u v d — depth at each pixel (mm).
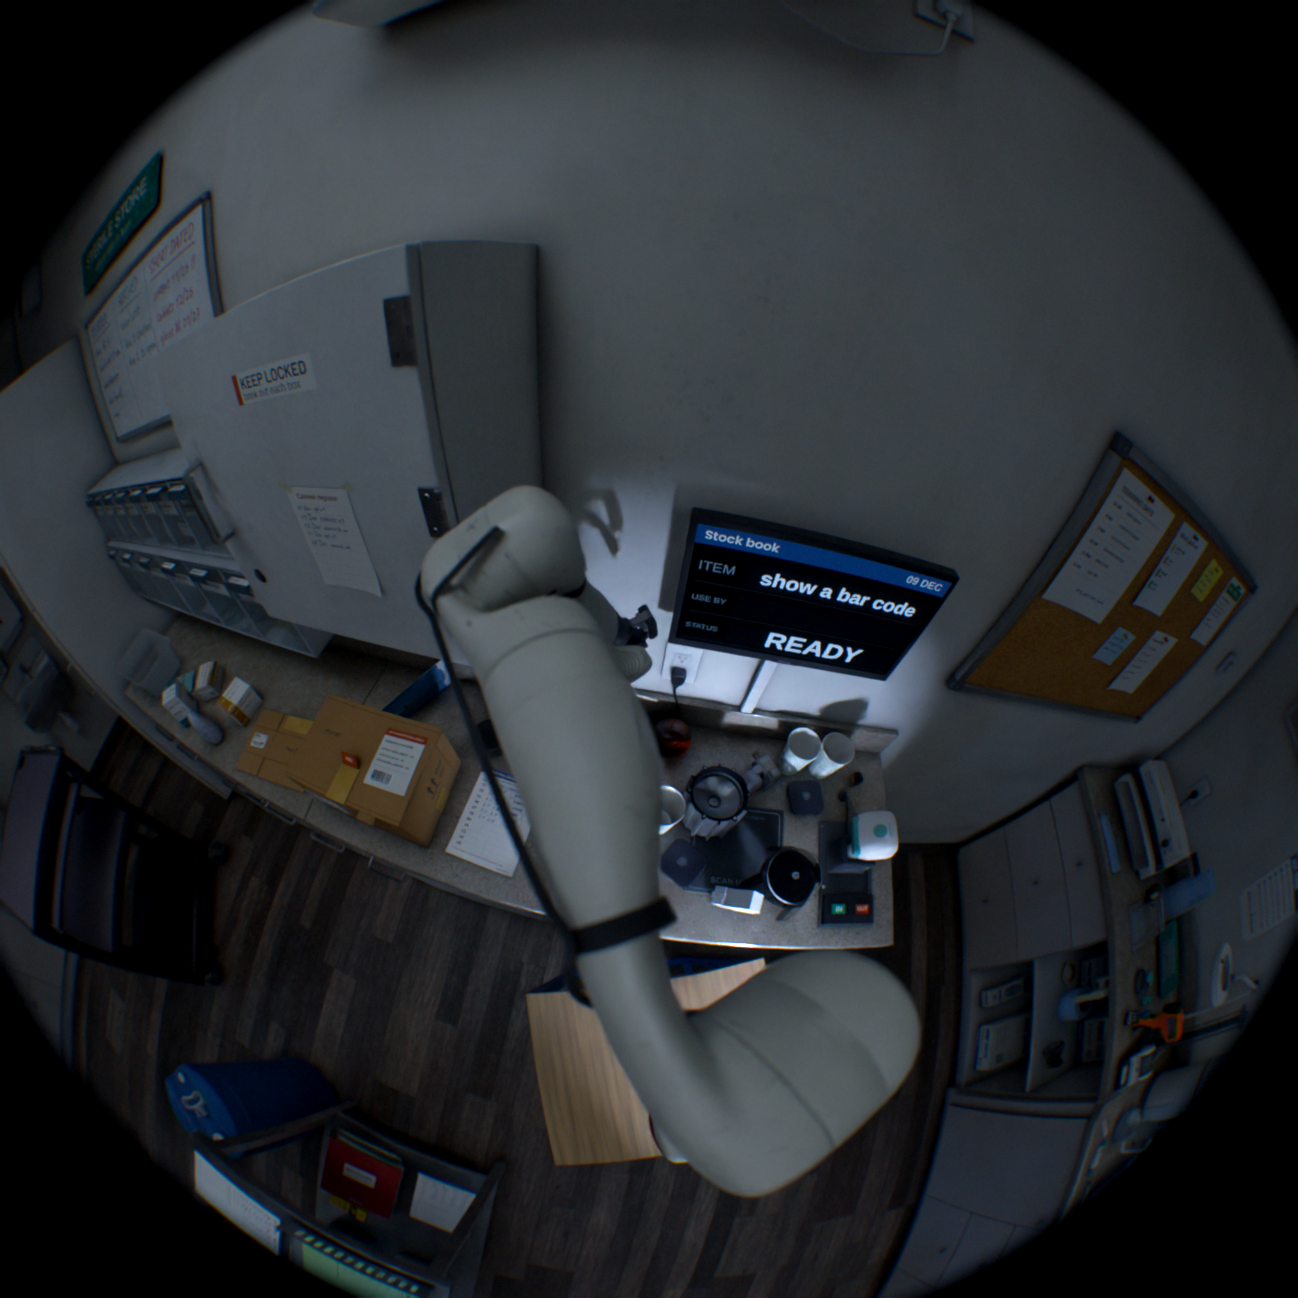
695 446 517
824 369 407
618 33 113
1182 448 246
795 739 899
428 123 197
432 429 298
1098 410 300
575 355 446
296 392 265
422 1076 857
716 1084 85
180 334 350
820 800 854
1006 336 298
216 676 871
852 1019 99
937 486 475
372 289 202
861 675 679
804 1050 92
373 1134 531
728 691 893
